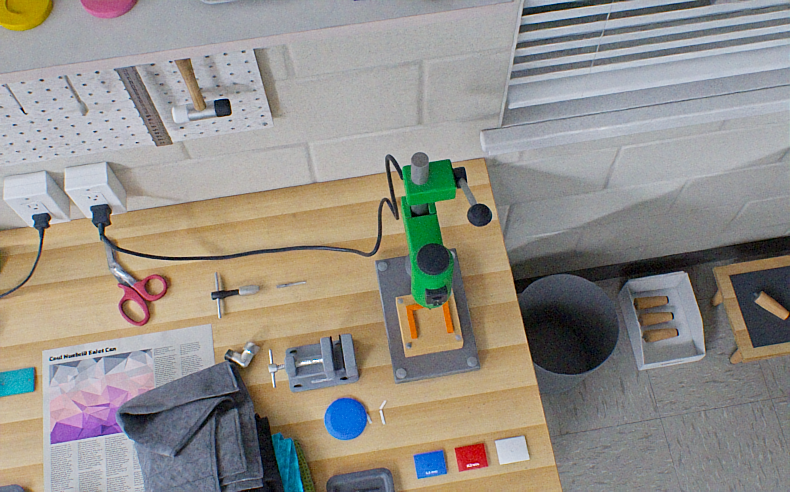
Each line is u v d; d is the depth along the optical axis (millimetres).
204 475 1434
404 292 1627
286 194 1728
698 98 1682
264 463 1469
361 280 1657
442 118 1595
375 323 1624
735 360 2435
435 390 1575
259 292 1649
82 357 1600
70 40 935
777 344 2304
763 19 1544
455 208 1715
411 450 1534
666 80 1620
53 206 1556
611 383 2450
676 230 2321
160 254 1679
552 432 2398
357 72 1420
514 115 1667
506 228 2122
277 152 1606
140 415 1522
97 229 1700
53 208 1563
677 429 2400
